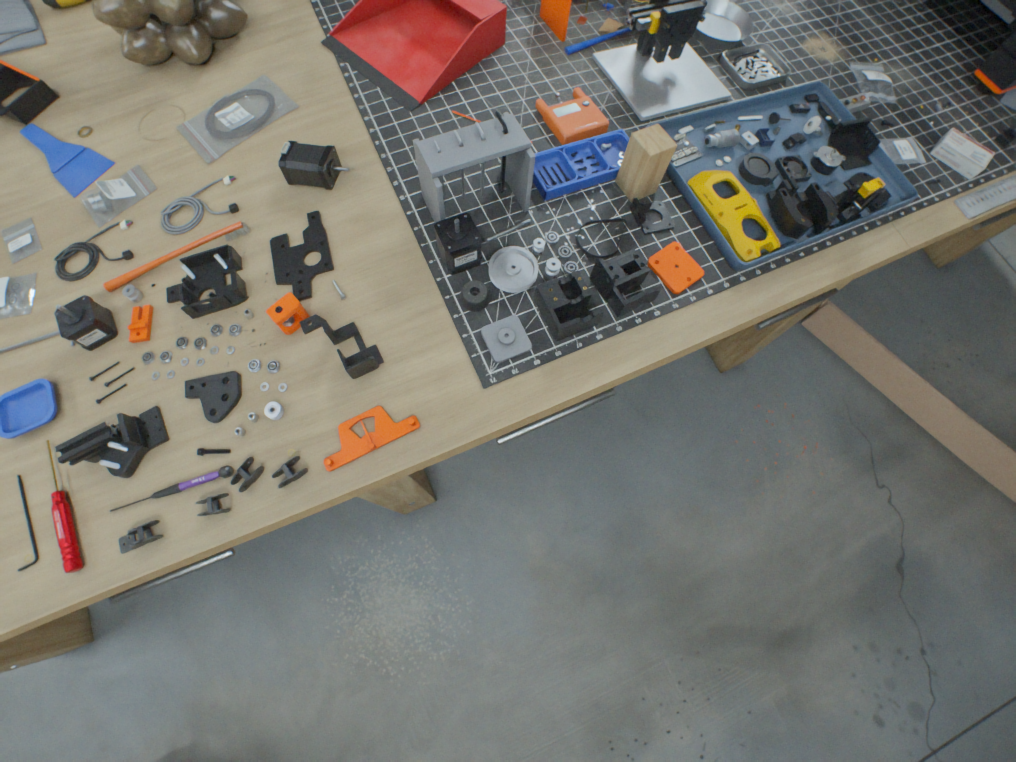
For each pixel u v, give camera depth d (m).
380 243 0.572
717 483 1.252
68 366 0.511
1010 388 1.372
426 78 0.657
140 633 1.082
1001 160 0.662
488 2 0.636
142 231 0.571
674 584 1.169
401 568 1.162
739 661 1.110
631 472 1.255
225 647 1.083
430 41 0.684
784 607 1.154
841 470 1.272
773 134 0.650
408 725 1.048
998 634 1.141
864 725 1.066
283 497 0.476
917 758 1.047
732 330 0.566
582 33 0.706
